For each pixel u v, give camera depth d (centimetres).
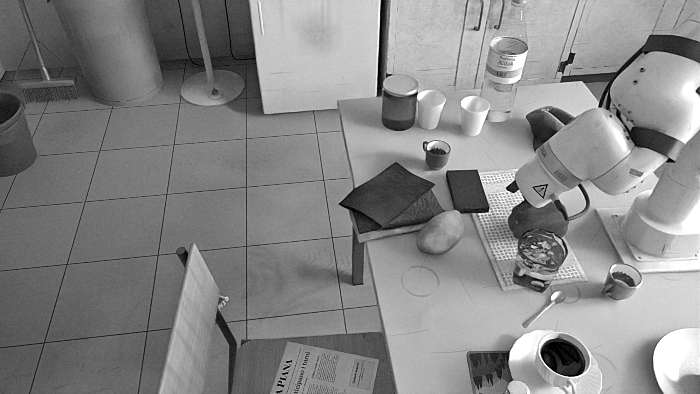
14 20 279.1
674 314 100.8
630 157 73.8
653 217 105.8
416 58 256.8
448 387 90.8
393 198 118.7
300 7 227.5
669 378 90.7
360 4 230.0
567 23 254.3
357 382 123.1
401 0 235.5
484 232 114.6
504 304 102.3
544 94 150.7
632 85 73.4
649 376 92.2
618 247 110.7
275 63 244.2
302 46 240.1
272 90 253.7
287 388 122.1
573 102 148.0
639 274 100.5
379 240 113.4
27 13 254.5
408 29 245.6
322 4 227.8
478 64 263.7
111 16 242.4
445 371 92.8
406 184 123.4
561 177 77.6
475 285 105.4
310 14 230.2
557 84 154.2
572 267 108.1
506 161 130.9
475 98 136.4
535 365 92.9
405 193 120.2
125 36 251.7
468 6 241.1
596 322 99.6
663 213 103.9
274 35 234.7
